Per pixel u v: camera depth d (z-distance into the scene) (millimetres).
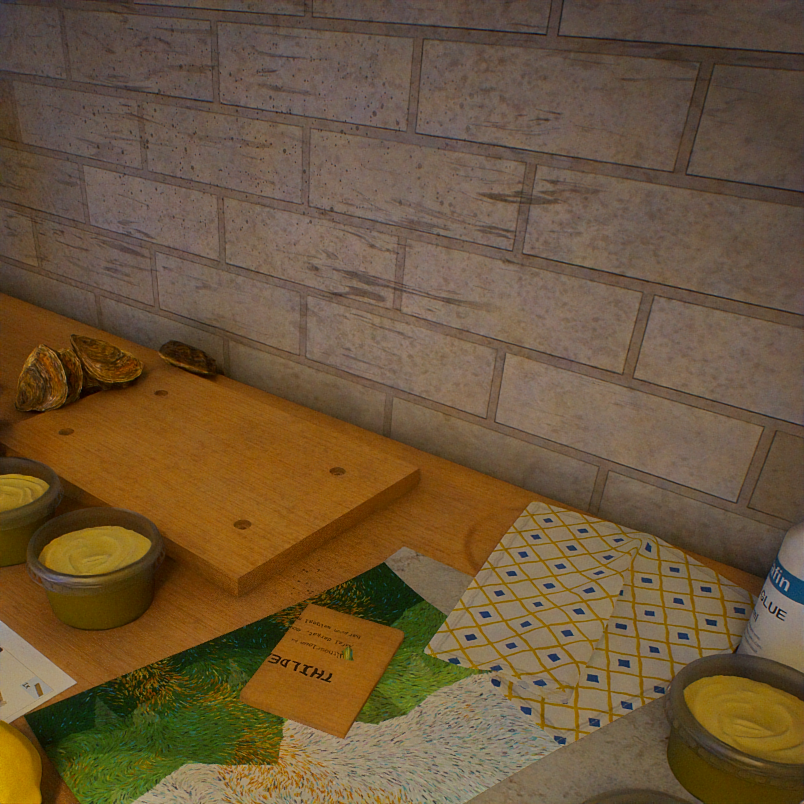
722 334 643
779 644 565
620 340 695
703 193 609
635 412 714
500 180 699
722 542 717
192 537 703
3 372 1002
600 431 742
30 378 883
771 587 560
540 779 527
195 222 938
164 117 899
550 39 628
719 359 653
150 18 852
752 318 625
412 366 839
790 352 619
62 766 533
